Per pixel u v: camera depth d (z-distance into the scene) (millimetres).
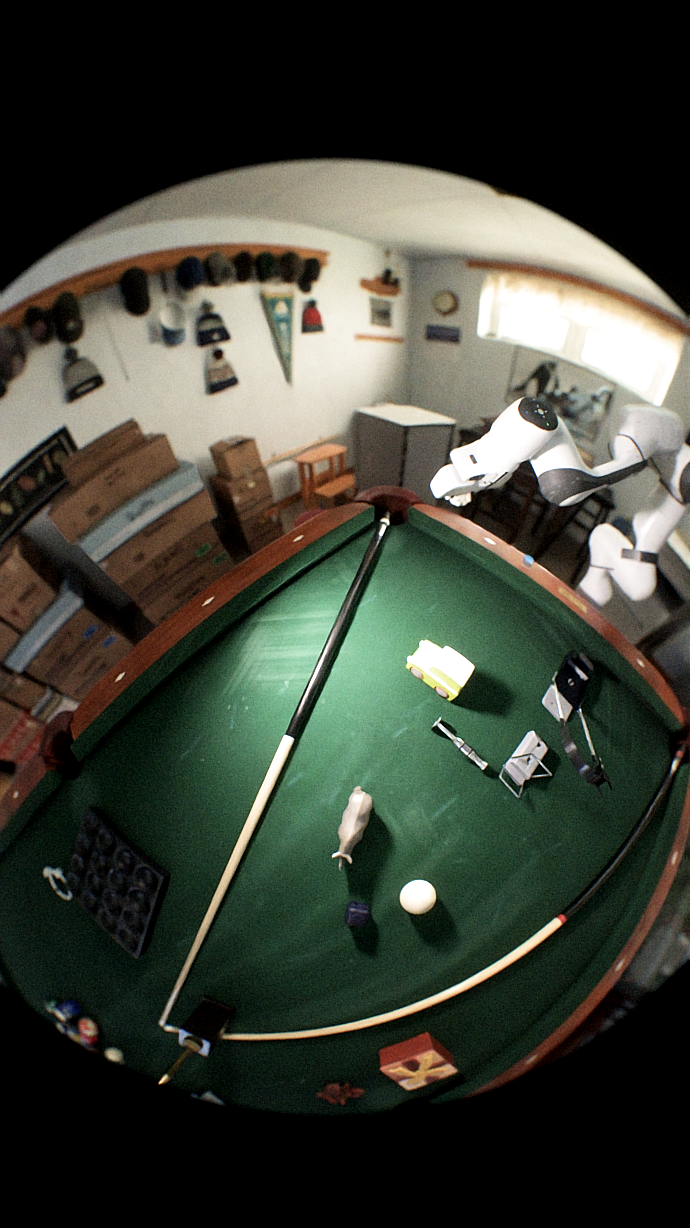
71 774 413
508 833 310
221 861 322
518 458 301
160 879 272
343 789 384
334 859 324
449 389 1719
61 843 290
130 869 281
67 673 1088
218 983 179
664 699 322
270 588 557
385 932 248
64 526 703
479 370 1369
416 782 380
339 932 253
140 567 1118
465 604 552
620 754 327
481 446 343
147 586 1232
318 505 1934
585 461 933
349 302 950
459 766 385
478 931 222
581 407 730
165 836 338
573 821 290
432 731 421
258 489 1460
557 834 286
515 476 1176
